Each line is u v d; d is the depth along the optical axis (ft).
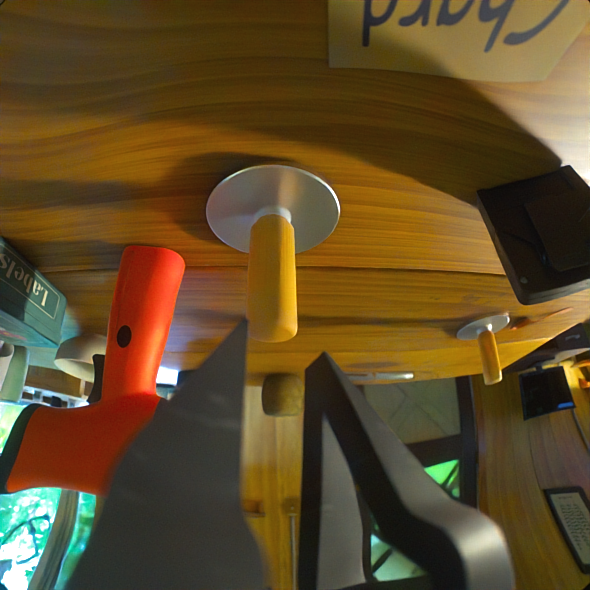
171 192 0.490
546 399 5.215
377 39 0.259
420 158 0.433
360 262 0.695
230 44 0.270
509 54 0.260
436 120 0.364
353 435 0.242
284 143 0.418
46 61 0.261
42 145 0.347
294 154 0.437
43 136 0.335
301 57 0.292
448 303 0.886
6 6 0.230
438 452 5.504
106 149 0.384
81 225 0.531
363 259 0.685
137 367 0.507
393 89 0.328
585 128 0.339
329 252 0.661
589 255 0.314
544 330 1.198
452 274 0.741
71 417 0.416
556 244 0.345
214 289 0.786
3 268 0.513
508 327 1.108
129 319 0.533
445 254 0.664
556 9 0.234
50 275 0.681
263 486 5.143
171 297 0.608
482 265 0.700
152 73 0.289
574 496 4.907
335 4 0.230
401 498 0.178
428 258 0.680
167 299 0.594
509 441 5.515
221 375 0.200
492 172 0.435
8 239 0.528
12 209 0.452
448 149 0.409
